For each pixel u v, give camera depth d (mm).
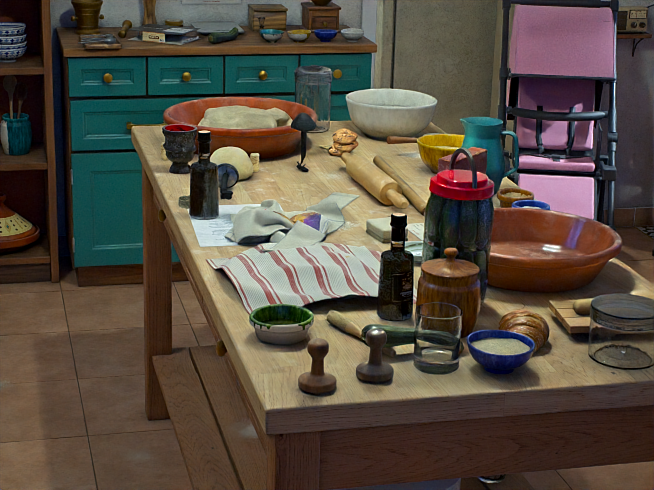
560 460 2338
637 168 5954
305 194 3260
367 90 3923
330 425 2153
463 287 2385
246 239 2884
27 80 5197
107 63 4822
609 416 2334
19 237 5099
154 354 3980
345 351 2348
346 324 2416
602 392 2251
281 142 3542
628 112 5865
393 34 6776
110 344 4586
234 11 5311
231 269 2651
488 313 2540
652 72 5836
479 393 2201
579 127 5218
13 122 5044
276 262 2661
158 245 3885
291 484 2207
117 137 4910
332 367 2281
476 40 6868
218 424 3576
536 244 2887
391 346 2328
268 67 4963
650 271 5454
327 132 3864
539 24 5030
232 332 2416
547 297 2631
